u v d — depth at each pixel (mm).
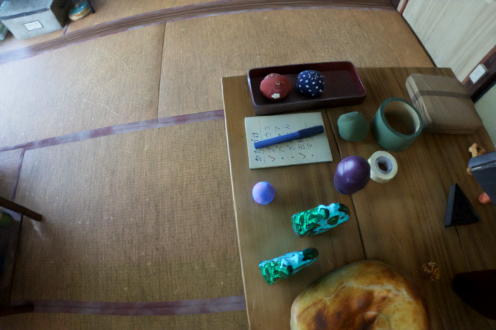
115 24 1766
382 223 434
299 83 524
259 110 511
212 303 1006
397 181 466
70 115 1415
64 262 1065
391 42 1623
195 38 1638
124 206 1182
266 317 378
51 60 1646
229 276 1053
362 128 473
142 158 1283
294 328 345
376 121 485
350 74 567
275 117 521
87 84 1512
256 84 557
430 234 421
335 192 460
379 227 432
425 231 424
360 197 455
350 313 346
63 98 1476
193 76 1495
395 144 470
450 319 357
